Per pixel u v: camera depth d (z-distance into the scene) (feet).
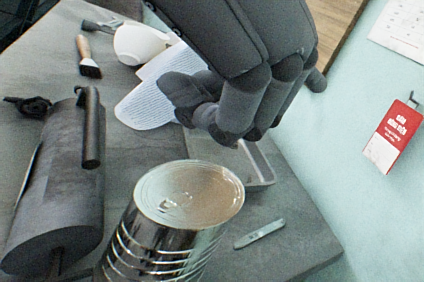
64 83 1.360
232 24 0.234
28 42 1.506
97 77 1.546
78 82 1.430
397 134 1.304
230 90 0.266
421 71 1.406
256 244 1.112
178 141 1.447
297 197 1.592
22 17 5.033
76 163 0.817
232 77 0.247
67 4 2.318
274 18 0.282
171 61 1.494
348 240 1.409
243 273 0.963
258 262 1.039
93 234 0.710
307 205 1.574
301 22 0.332
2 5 5.322
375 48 1.679
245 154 1.696
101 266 0.686
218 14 0.225
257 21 0.268
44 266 0.661
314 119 1.878
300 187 1.714
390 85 1.517
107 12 2.707
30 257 0.627
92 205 0.742
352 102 1.678
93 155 0.679
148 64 1.607
